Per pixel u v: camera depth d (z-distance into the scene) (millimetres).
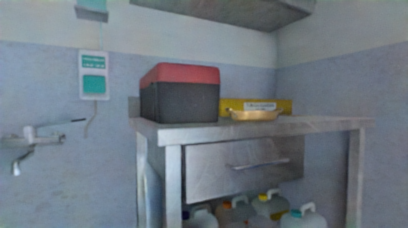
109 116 935
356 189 889
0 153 776
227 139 547
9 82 777
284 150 655
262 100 1106
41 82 819
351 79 958
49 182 849
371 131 893
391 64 825
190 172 513
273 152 634
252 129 583
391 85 827
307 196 1182
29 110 807
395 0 809
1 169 780
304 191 1199
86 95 816
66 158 870
